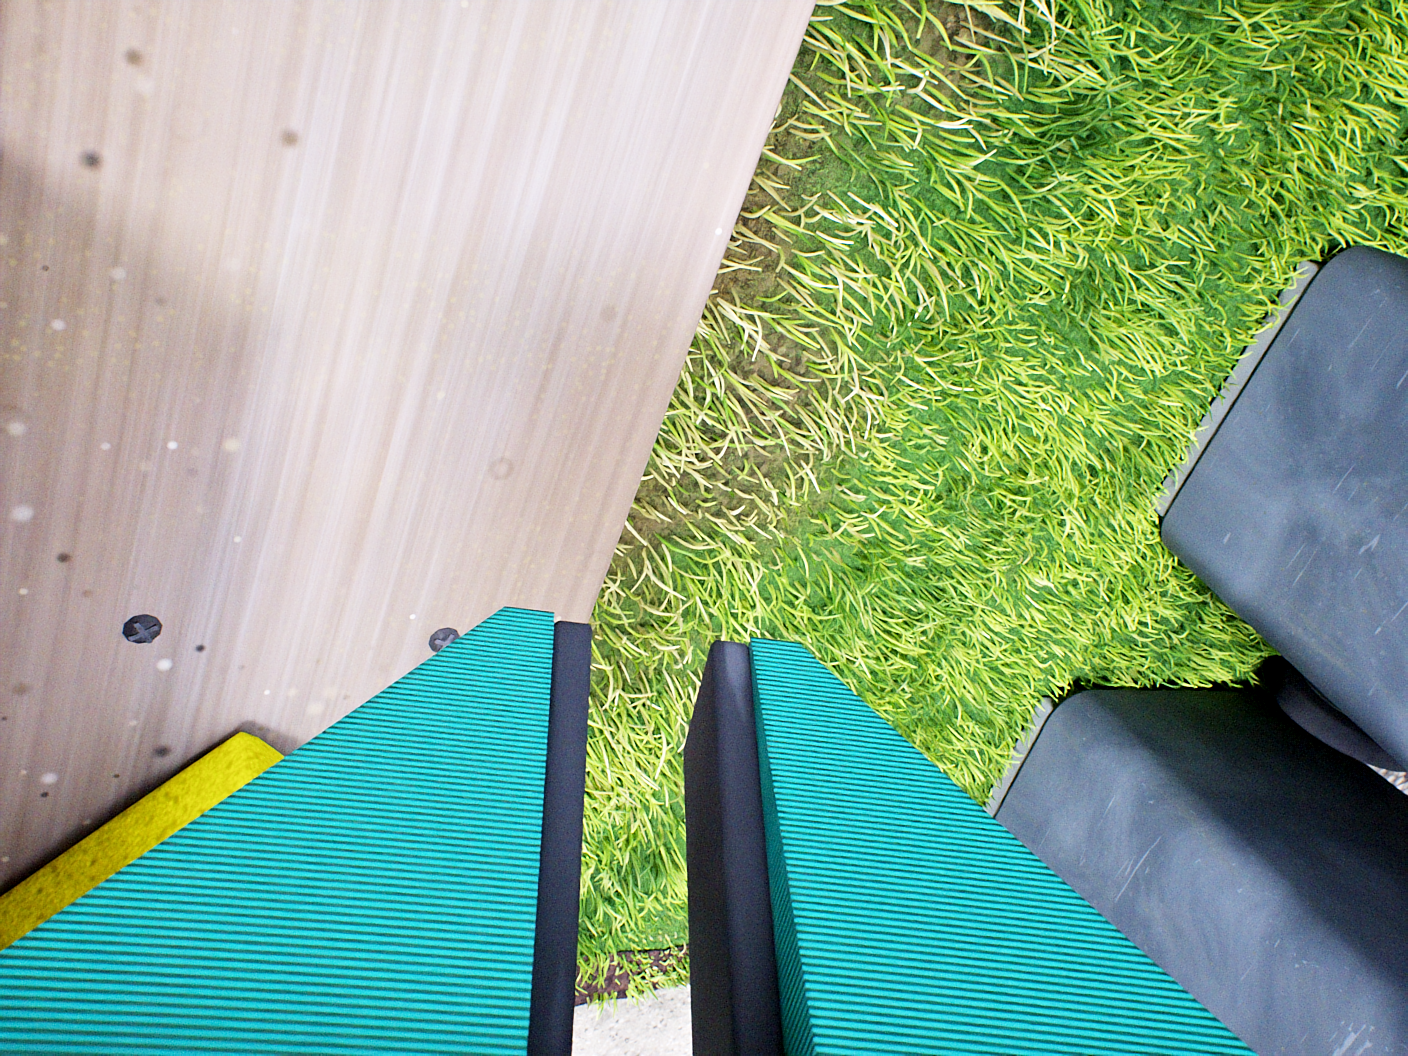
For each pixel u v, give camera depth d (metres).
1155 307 1.395
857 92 1.143
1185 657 1.803
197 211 0.230
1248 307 1.472
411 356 0.259
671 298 0.275
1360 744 1.741
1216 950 1.467
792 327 1.265
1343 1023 1.343
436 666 0.064
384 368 0.258
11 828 0.282
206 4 0.215
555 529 0.295
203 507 0.259
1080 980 0.055
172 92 0.219
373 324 0.253
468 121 0.239
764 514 1.377
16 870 0.288
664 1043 1.800
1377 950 1.387
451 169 0.243
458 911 0.052
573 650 0.068
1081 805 1.642
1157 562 1.671
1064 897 0.059
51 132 0.216
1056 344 1.409
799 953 0.053
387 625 0.291
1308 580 1.412
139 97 0.218
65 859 0.282
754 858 0.060
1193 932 1.494
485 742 0.060
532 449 0.281
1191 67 1.287
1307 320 1.453
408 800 0.056
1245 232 1.428
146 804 0.282
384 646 0.293
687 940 1.712
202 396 0.247
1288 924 1.409
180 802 0.278
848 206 1.218
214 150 0.226
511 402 0.273
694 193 0.264
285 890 0.051
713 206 0.267
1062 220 1.291
